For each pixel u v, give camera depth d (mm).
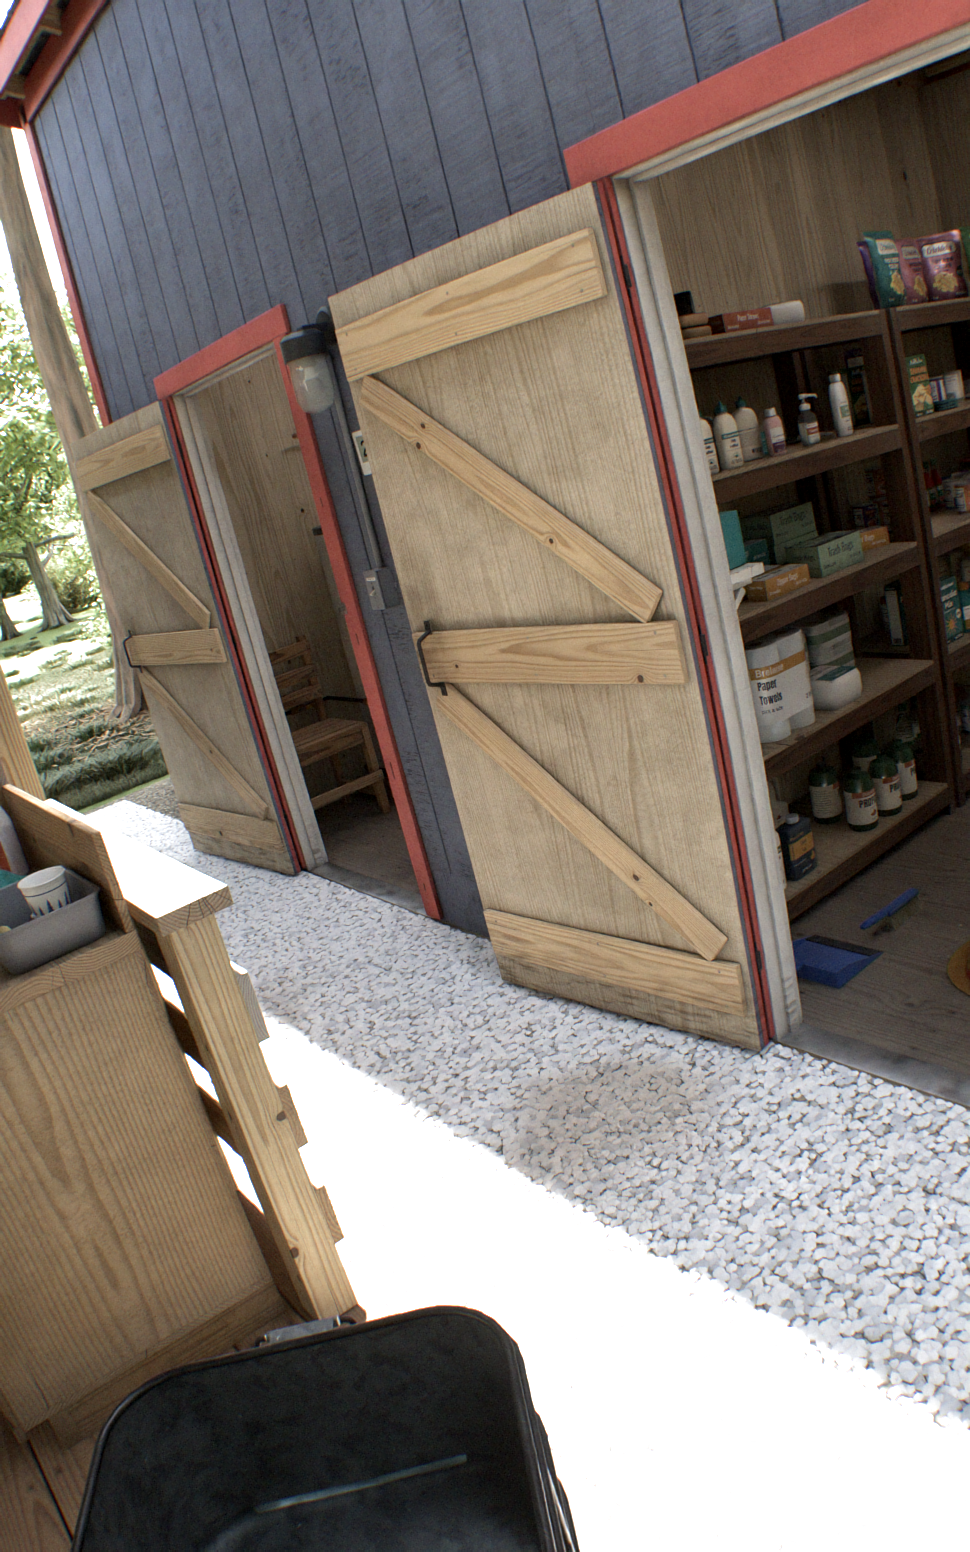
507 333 2400
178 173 3516
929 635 3503
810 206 3673
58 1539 1687
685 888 2635
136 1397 900
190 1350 2025
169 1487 913
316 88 2767
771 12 1717
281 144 2987
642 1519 1528
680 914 2652
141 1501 875
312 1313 2104
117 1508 832
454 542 2784
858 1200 2081
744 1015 2618
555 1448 1696
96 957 1845
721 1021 2708
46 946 1814
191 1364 924
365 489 3286
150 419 4200
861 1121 2316
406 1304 2107
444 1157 2563
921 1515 1419
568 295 2217
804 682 3159
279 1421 944
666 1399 1741
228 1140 2486
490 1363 928
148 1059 1936
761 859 2570
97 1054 1877
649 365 2234
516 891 3125
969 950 2822
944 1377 1633
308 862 4698
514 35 2175
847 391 3562
